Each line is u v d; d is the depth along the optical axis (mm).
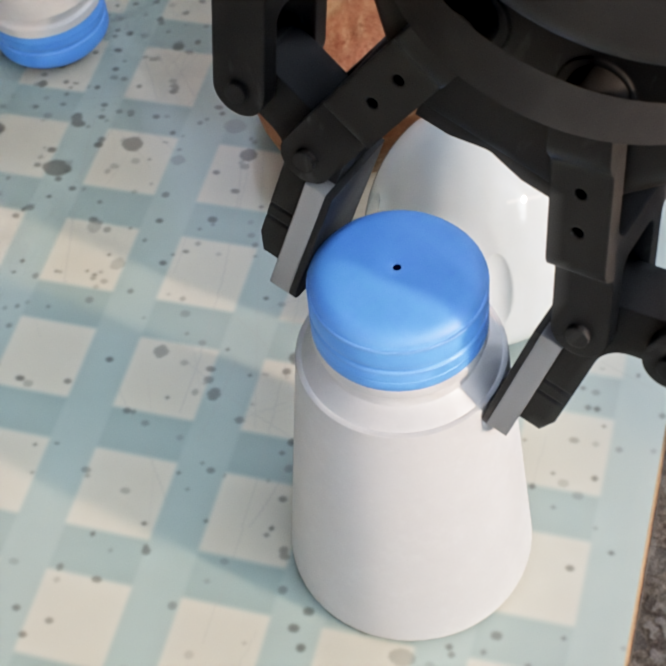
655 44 240
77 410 459
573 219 293
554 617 408
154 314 477
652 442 437
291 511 433
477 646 405
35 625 418
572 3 237
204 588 421
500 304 428
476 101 295
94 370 467
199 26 552
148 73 540
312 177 331
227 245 491
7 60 550
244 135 519
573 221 293
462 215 413
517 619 408
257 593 419
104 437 452
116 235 497
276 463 443
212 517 434
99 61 545
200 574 424
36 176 515
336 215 348
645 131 258
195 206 502
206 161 513
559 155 282
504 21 279
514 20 279
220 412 454
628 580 412
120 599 421
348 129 310
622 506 425
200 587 421
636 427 440
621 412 443
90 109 532
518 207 413
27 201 509
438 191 414
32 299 485
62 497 441
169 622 416
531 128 292
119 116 529
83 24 531
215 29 318
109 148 520
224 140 518
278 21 333
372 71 296
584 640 403
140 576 425
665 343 307
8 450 452
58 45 531
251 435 449
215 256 489
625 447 436
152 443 450
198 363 465
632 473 431
